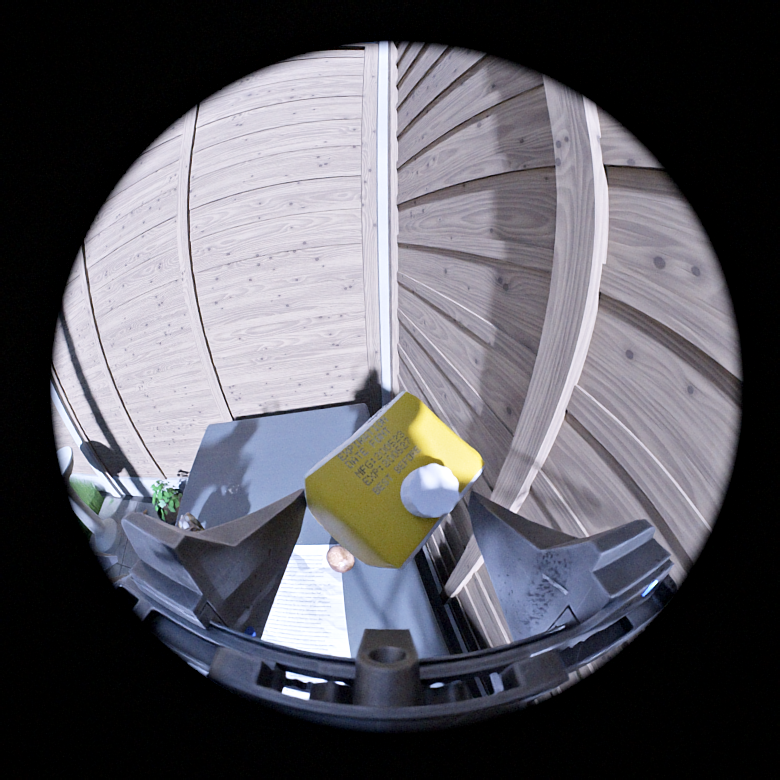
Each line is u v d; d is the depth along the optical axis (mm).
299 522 102
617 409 148
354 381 915
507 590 71
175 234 486
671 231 68
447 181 315
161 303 576
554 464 224
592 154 86
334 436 657
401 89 343
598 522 160
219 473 525
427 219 431
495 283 282
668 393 101
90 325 445
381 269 701
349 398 944
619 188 92
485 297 310
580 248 139
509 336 274
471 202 284
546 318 194
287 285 691
